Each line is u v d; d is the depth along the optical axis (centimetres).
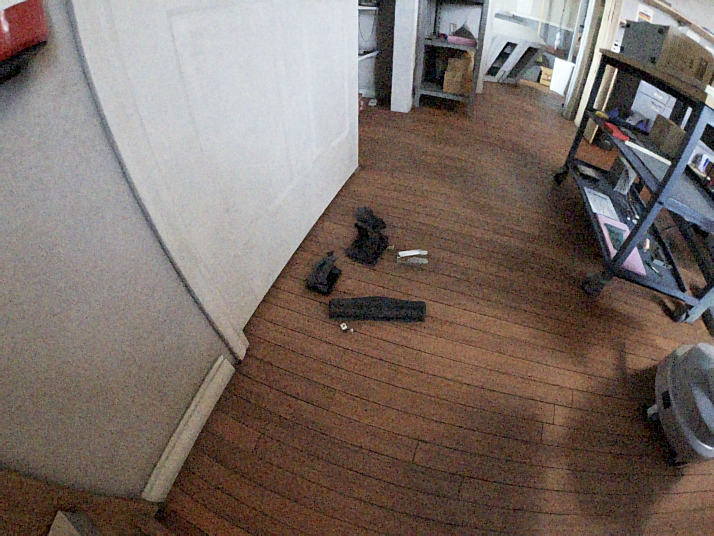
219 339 68.2
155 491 47.1
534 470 56.9
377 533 49.9
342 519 52.1
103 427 35.8
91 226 30.7
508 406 68.9
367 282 96.6
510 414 67.4
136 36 27.3
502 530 48.1
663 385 55.2
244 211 70.4
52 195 23.6
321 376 75.6
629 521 41.5
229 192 62.8
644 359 73.4
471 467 59.3
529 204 128.4
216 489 54.3
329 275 96.8
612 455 55.4
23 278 21.5
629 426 59.7
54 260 25.8
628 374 70.8
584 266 102.2
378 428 66.9
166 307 49.2
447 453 62.0
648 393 65.2
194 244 53.1
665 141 85.7
